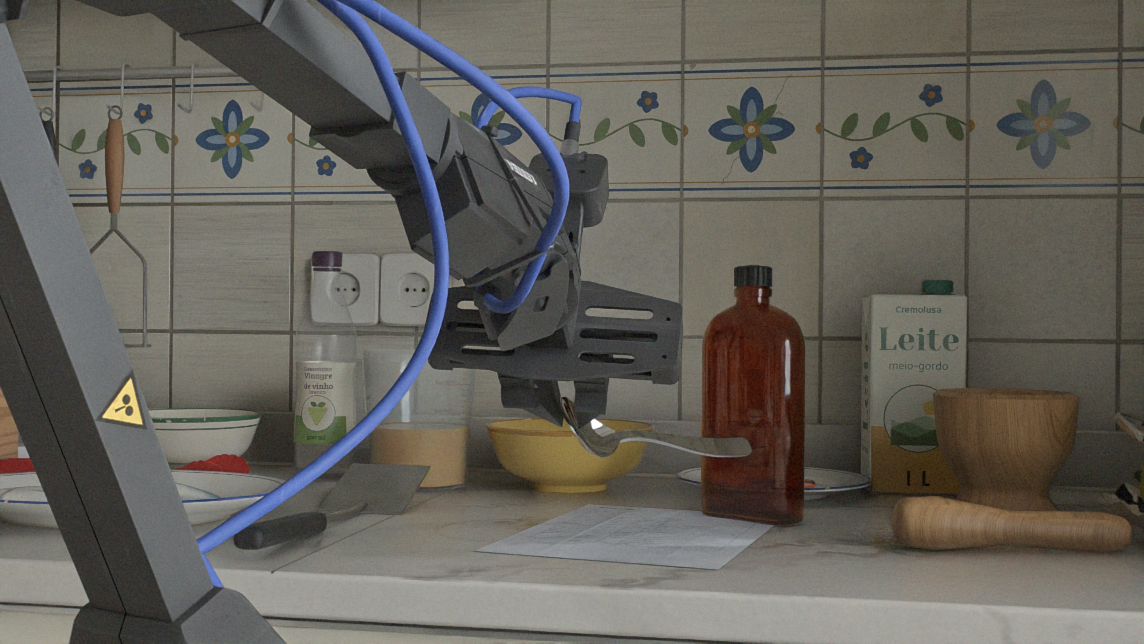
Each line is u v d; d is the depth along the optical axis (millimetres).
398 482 1120
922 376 1229
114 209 1412
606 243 1389
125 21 1495
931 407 1229
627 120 1386
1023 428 1030
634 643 797
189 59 1480
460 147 554
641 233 1382
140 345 1420
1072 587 795
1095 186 1298
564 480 1201
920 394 1229
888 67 1336
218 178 1473
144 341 1407
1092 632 729
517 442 1195
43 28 1514
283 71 487
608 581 800
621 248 1386
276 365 1458
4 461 1240
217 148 1473
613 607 780
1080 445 1279
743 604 765
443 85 1424
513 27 1409
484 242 561
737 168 1364
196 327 1477
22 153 369
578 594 784
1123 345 1293
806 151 1351
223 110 1472
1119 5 1295
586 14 1395
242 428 1336
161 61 1486
